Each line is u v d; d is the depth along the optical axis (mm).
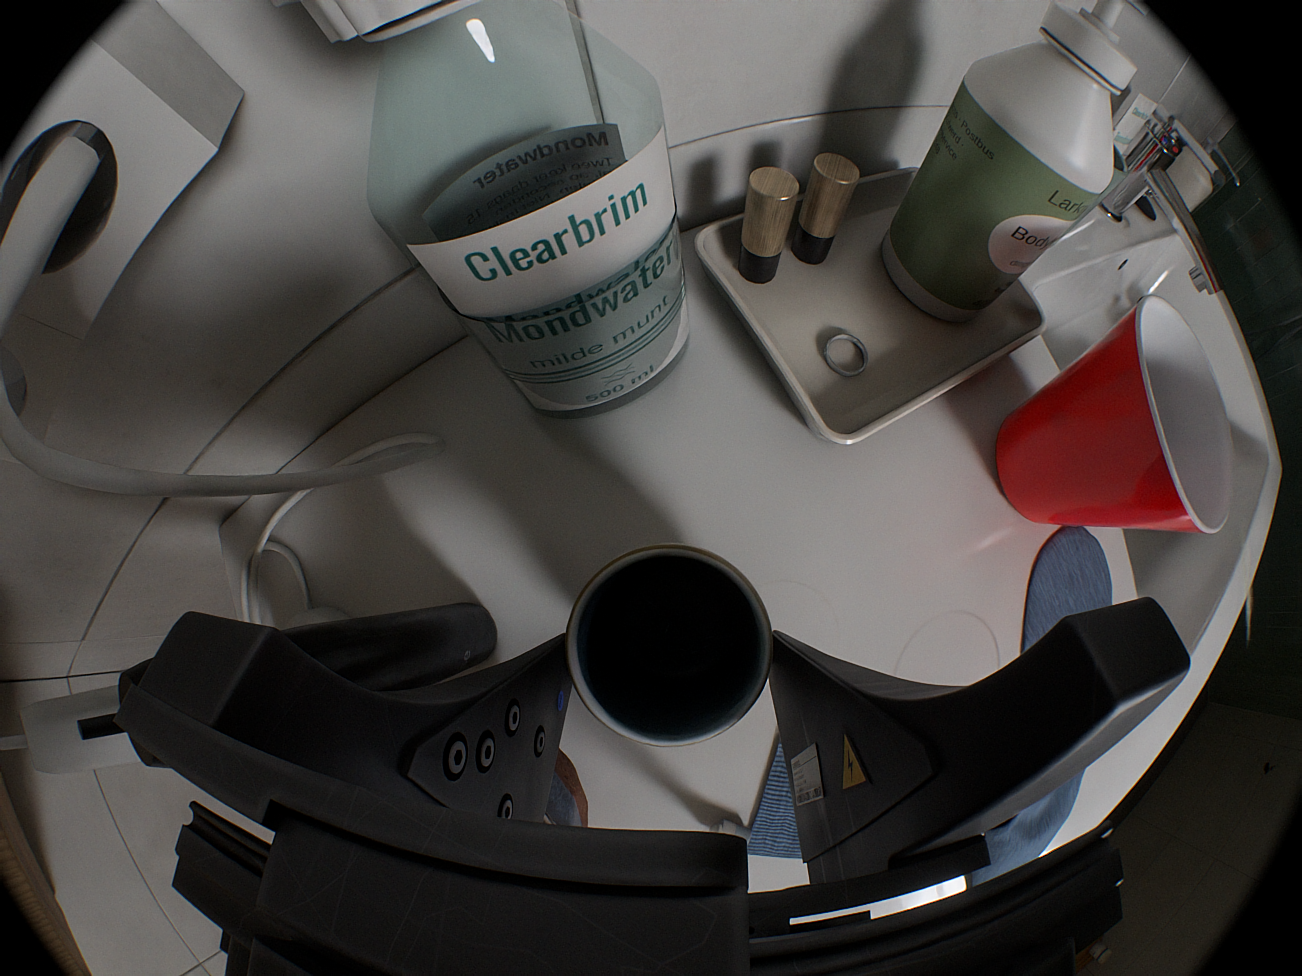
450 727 62
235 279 103
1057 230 91
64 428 77
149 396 111
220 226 81
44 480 78
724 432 192
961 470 177
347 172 97
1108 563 159
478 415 206
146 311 81
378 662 109
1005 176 85
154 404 117
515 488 200
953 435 179
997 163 83
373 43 58
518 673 93
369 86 71
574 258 93
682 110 127
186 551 223
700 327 197
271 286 118
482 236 77
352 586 207
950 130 93
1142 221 160
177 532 199
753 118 139
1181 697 132
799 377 186
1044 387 134
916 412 182
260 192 81
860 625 177
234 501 219
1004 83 57
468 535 201
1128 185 123
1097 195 65
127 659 286
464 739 65
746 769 177
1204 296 157
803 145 163
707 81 115
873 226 188
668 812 179
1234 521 148
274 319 133
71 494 101
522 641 194
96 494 118
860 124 151
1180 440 85
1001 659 166
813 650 103
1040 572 164
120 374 90
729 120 138
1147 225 159
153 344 95
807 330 187
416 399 212
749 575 185
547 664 112
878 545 179
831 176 131
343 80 64
